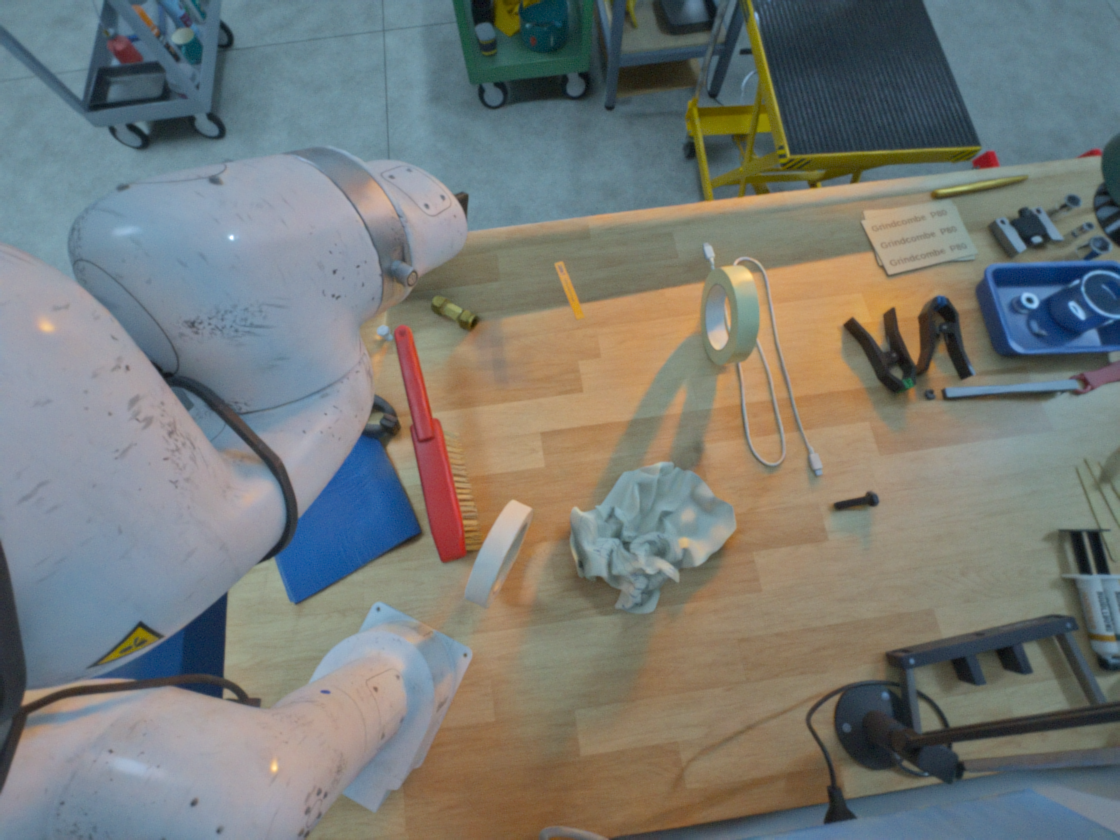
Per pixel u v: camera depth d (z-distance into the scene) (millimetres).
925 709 473
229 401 172
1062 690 476
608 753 467
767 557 517
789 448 550
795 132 1011
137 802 219
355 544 520
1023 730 315
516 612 505
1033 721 311
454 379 580
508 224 1712
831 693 457
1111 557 509
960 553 514
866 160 1014
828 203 644
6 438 88
